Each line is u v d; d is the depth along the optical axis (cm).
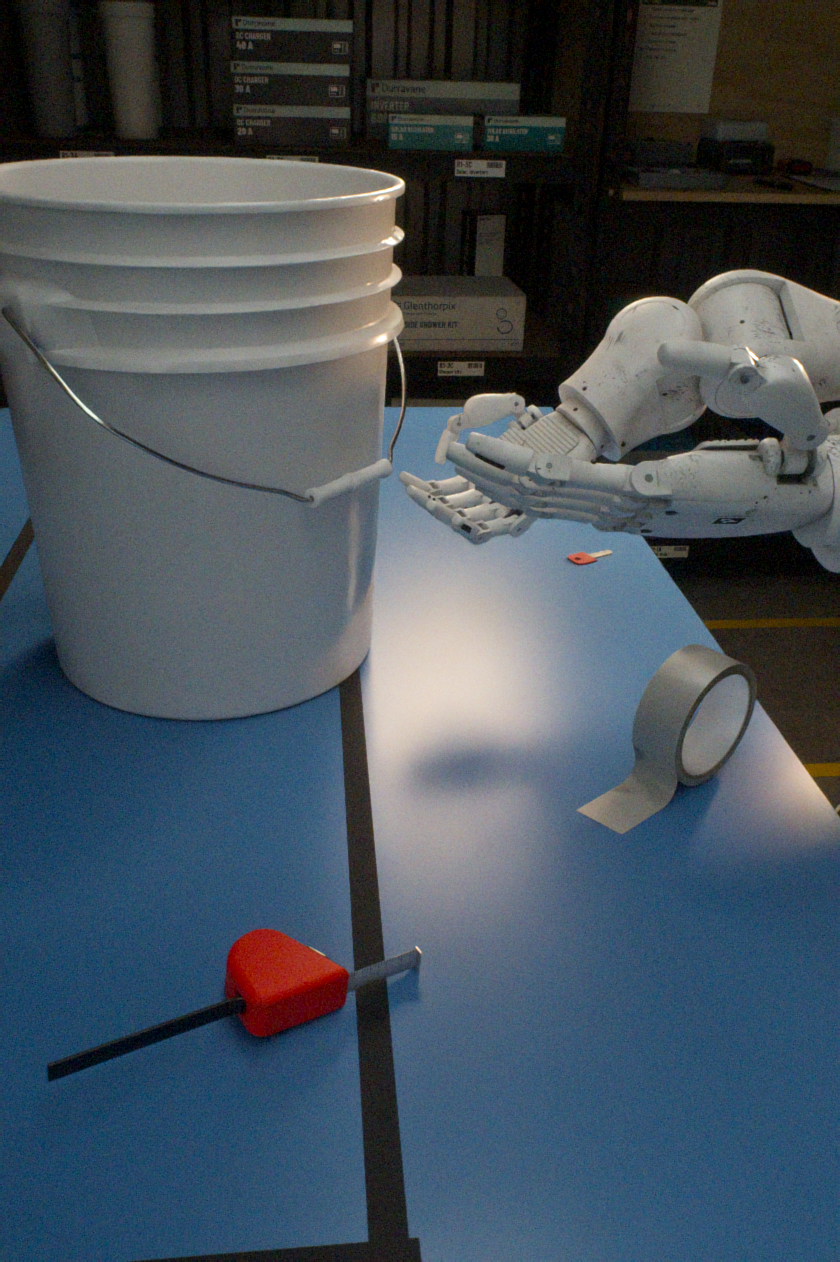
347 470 78.0
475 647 93.3
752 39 263.9
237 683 80.4
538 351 240.0
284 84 212.6
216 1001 57.9
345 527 80.2
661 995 59.2
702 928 63.9
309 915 63.9
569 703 85.7
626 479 49.0
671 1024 57.5
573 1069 54.7
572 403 89.6
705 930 63.8
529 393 300.9
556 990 59.3
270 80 212.1
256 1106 52.3
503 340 238.4
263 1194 48.3
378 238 73.0
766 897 66.4
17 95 281.0
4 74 278.5
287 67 211.2
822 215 228.0
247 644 79.1
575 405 89.3
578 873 67.9
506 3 282.7
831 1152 51.0
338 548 80.3
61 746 78.4
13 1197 47.8
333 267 69.6
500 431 146.8
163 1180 48.7
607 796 75.0
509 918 64.2
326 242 68.4
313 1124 51.5
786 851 70.4
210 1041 55.6
